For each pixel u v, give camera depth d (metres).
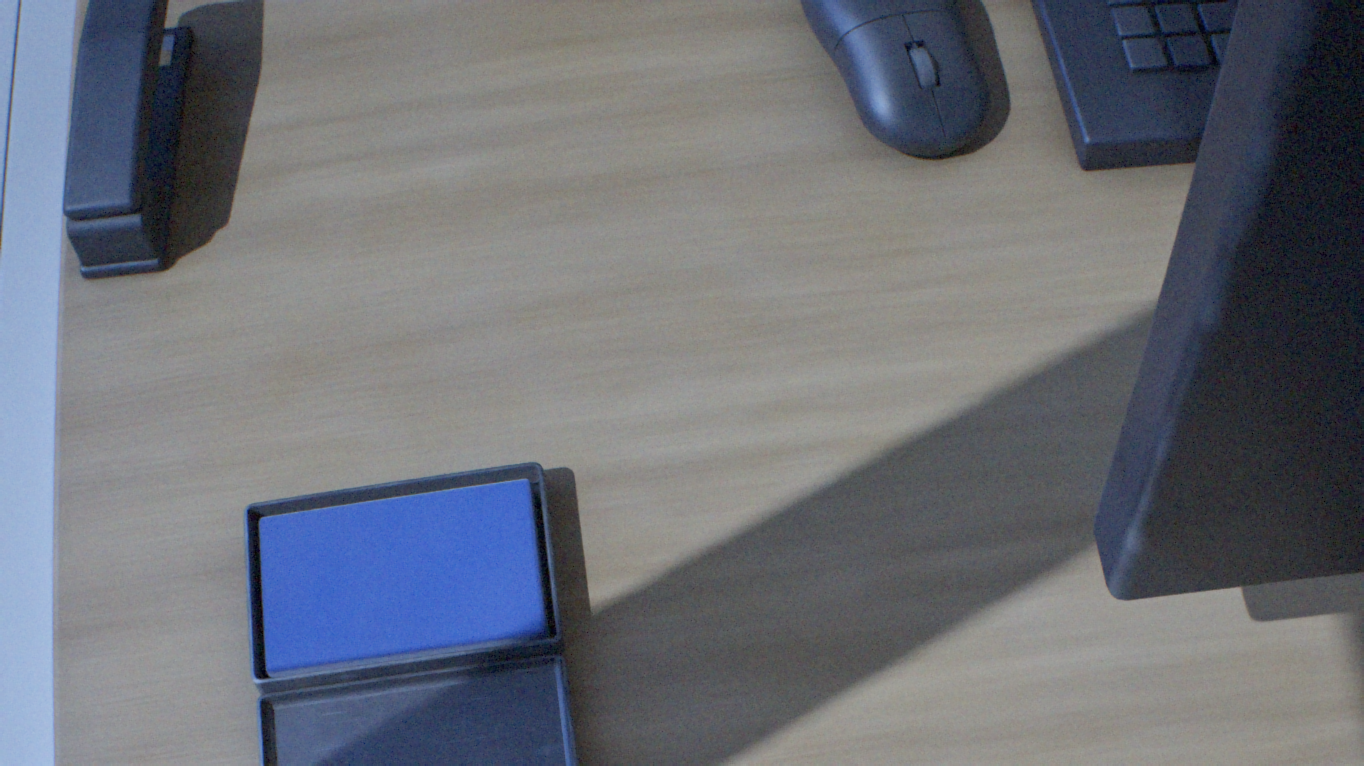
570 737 0.721
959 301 0.789
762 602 0.746
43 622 0.910
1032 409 0.772
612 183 0.812
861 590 0.747
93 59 0.779
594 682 0.737
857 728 0.729
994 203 0.805
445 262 0.801
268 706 0.733
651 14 0.844
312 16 0.849
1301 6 0.366
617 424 0.773
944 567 0.750
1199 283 0.467
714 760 0.726
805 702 0.733
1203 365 0.491
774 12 0.843
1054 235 0.799
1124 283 0.791
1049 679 0.734
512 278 0.797
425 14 0.847
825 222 0.803
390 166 0.818
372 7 0.850
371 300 0.795
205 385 0.784
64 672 0.743
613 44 0.838
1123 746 0.724
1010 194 0.807
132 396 0.784
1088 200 0.805
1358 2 0.362
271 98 0.834
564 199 0.810
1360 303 0.469
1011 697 0.732
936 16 0.798
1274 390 0.505
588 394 0.778
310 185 0.816
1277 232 0.437
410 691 0.734
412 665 0.727
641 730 0.730
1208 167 0.442
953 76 0.795
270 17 0.850
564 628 0.744
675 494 0.762
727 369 0.780
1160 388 0.519
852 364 0.780
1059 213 0.803
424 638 0.729
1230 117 0.419
